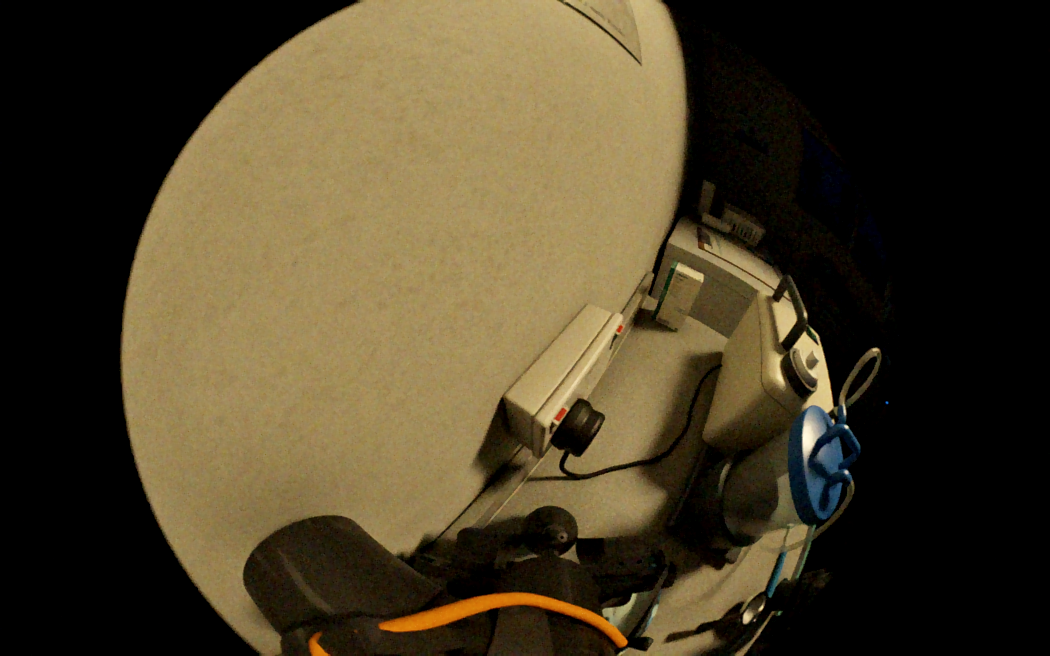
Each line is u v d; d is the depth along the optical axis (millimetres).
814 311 695
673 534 205
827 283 538
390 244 52
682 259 466
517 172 69
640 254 311
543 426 132
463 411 120
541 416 134
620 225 180
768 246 1056
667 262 500
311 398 51
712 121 699
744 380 208
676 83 135
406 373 78
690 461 262
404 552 149
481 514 207
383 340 64
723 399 252
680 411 313
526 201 81
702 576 151
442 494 151
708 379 340
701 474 229
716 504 162
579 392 165
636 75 73
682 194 620
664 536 207
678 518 202
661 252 584
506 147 59
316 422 54
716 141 818
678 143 271
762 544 139
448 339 87
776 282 373
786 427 141
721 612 93
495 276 91
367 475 81
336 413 60
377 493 91
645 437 297
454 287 77
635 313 411
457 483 162
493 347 114
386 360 68
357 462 74
